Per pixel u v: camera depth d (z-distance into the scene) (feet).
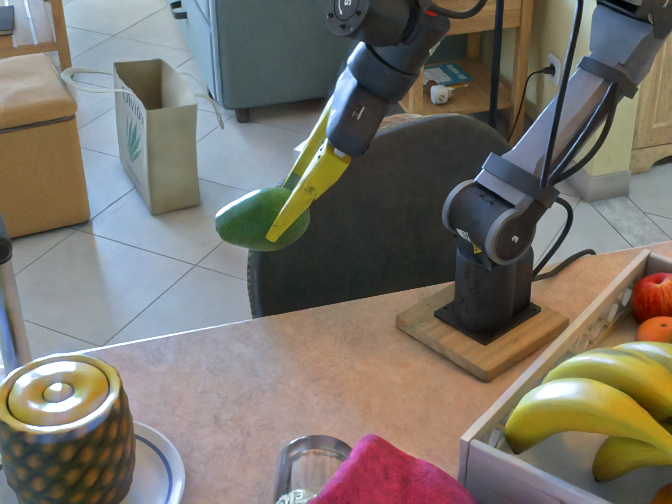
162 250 10.140
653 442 2.895
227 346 4.092
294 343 4.100
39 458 3.096
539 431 3.225
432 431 3.691
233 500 3.443
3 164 9.878
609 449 3.273
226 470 3.554
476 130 4.878
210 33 11.928
